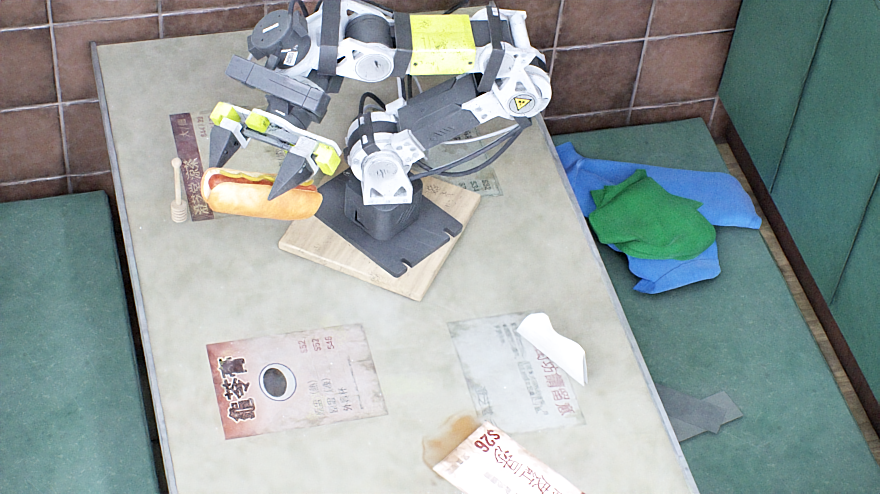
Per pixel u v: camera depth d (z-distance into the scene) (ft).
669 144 9.503
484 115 7.039
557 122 9.479
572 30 8.985
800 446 8.175
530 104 6.965
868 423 8.569
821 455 8.149
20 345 8.226
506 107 6.968
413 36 6.764
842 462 8.131
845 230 8.242
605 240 8.807
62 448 7.848
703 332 8.606
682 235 8.836
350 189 7.359
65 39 8.208
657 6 9.008
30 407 7.988
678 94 9.552
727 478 8.018
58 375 8.124
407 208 7.395
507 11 6.911
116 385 8.110
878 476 8.092
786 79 8.662
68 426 7.932
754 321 8.681
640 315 8.650
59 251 8.642
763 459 8.107
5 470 7.746
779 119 8.807
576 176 9.176
